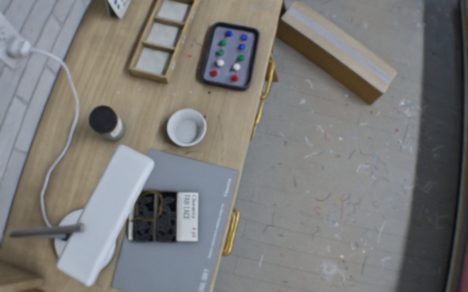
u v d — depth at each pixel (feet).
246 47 2.840
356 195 5.336
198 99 2.745
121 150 1.609
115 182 1.575
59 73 2.764
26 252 2.427
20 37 2.129
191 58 2.824
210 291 2.423
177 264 2.449
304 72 5.778
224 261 5.053
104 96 2.728
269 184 5.333
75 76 2.761
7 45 2.011
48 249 2.442
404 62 5.911
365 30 6.026
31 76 2.416
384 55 5.923
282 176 5.367
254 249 5.106
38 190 2.539
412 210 5.306
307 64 5.814
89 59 2.799
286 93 5.679
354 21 6.061
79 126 2.665
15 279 2.053
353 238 5.183
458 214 4.960
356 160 5.463
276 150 5.456
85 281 1.469
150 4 2.936
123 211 1.549
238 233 5.152
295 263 5.076
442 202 5.350
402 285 5.030
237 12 2.941
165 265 2.444
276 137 5.504
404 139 5.574
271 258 5.083
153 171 2.595
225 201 2.563
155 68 2.765
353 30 6.014
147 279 2.417
